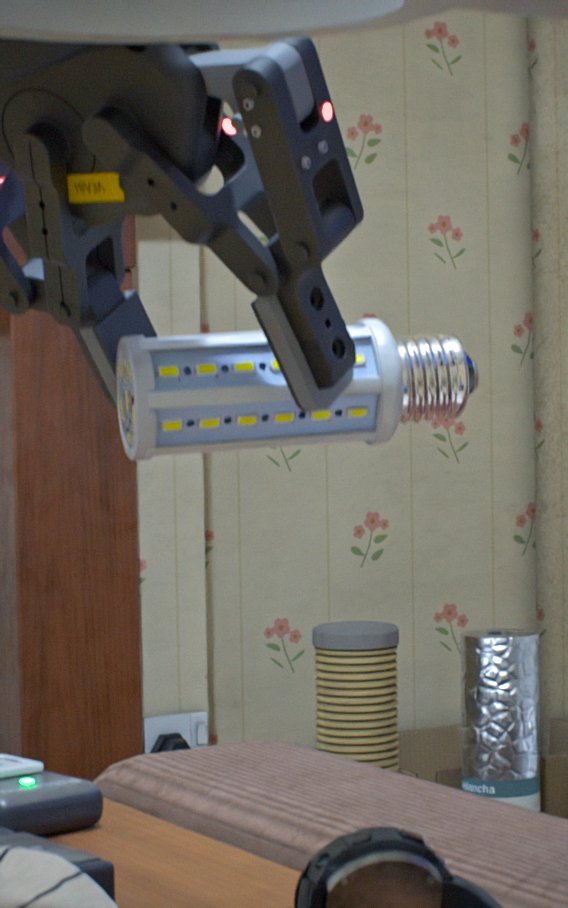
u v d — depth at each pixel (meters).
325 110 0.597
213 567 2.912
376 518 3.033
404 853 0.672
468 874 0.862
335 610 3.007
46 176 0.624
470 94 3.081
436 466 3.078
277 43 0.587
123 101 0.606
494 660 2.652
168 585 2.543
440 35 3.052
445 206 3.068
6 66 0.584
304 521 2.977
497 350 3.120
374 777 1.050
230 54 0.594
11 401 2.314
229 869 0.846
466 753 2.684
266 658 2.957
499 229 3.114
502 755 2.657
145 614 2.530
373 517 3.030
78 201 0.635
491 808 0.973
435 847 0.901
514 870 0.857
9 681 2.353
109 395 0.681
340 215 0.608
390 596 3.049
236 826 0.995
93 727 2.372
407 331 3.045
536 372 3.146
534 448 3.158
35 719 2.338
